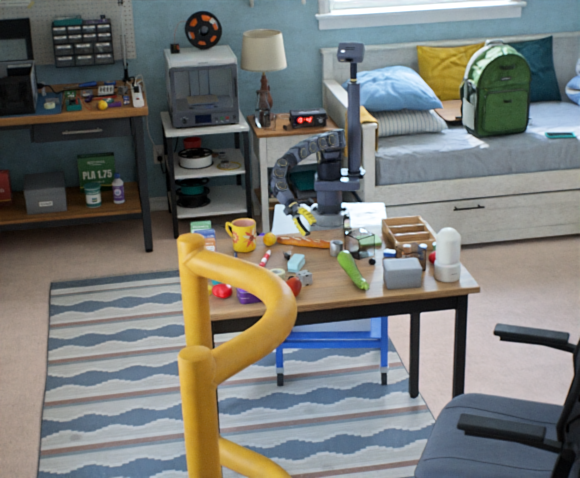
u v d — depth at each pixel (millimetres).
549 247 5665
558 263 5466
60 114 5367
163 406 4263
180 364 2418
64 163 6179
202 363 2404
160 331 4879
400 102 5620
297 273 3520
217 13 6006
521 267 5434
